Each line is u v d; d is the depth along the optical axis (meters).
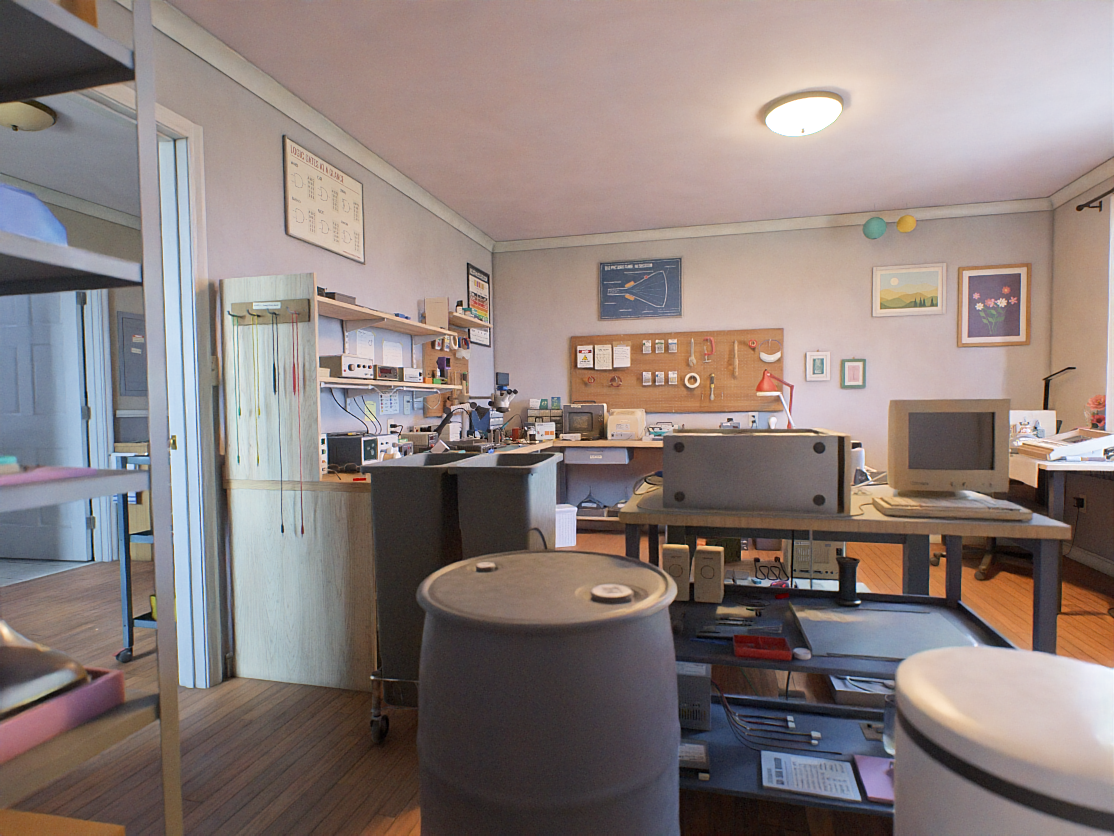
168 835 1.063
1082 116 2.988
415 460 2.239
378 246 3.472
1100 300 3.708
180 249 2.236
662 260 4.877
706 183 3.843
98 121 2.919
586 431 4.738
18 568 4.063
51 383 4.193
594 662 0.921
